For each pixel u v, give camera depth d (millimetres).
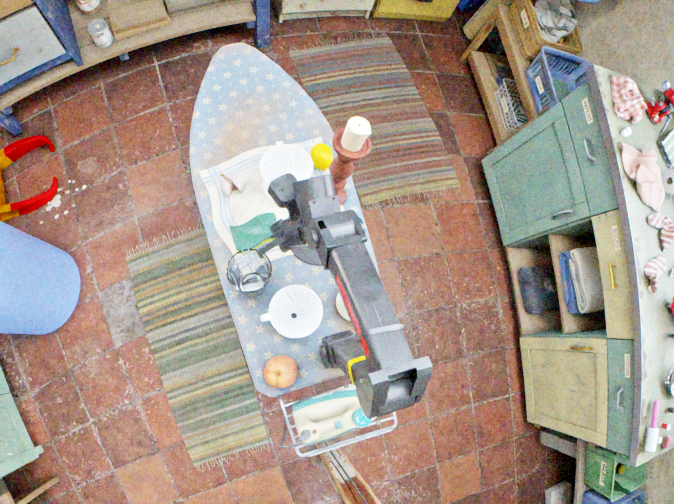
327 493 1883
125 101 802
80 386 1364
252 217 601
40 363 1256
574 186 830
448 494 2051
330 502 1910
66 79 653
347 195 615
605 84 472
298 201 385
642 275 793
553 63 709
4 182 802
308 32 792
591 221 889
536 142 846
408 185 1273
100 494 1603
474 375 1770
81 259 1115
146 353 1390
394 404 466
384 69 942
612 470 1485
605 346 1099
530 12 525
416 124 1116
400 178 1251
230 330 1437
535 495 2220
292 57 855
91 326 1265
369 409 460
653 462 1490
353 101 1021
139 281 1239
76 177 921
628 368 1028
